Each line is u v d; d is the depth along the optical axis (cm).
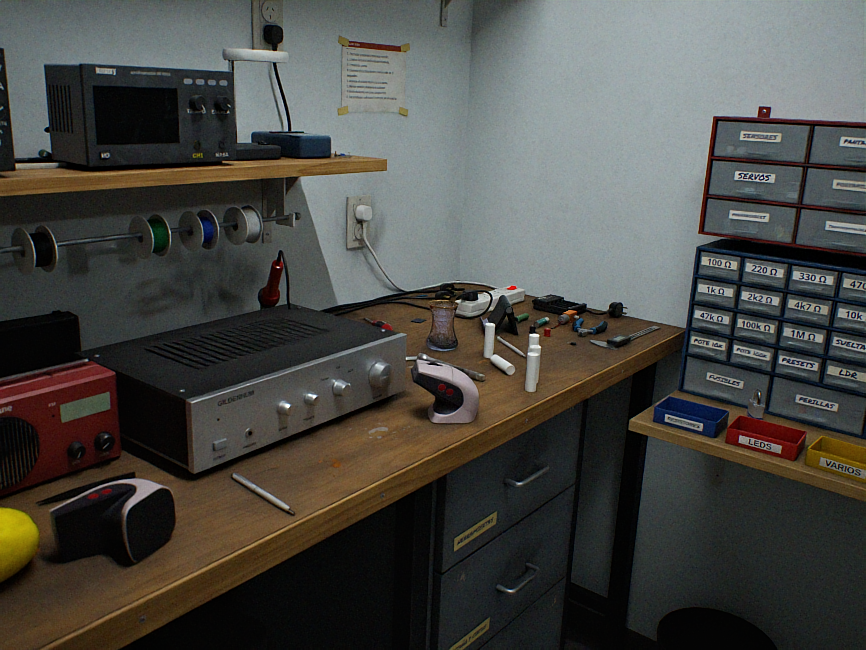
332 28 169.4
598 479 206.6
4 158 99.0
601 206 191.7
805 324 153.2
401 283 203.9
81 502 85.3
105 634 76.4
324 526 98.0
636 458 190.6
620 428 199.7
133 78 111.0
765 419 158.3
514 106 201.7
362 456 112.3
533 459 145.4
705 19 168.7
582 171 193.2
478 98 208.0
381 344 127.2
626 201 187.5
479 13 203.1
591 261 196.2
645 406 186.8
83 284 137.8
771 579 182.4
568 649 211.8
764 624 185.5
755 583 185.0
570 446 156.2
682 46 172.7
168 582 82.1
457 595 134.1
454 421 124.4
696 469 188.9
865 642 171.8
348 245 185.1
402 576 126.9
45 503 95.9
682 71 173.7
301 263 175.9
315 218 176.5
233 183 157.7
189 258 153.3
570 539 168.9
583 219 195.4
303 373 114.7
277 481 104.2
